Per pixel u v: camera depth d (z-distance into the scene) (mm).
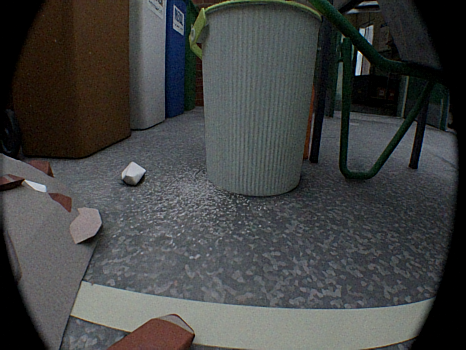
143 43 1123
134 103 1199
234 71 452
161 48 1392
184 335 196
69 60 639
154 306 251
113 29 840
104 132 861
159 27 1320
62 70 643
